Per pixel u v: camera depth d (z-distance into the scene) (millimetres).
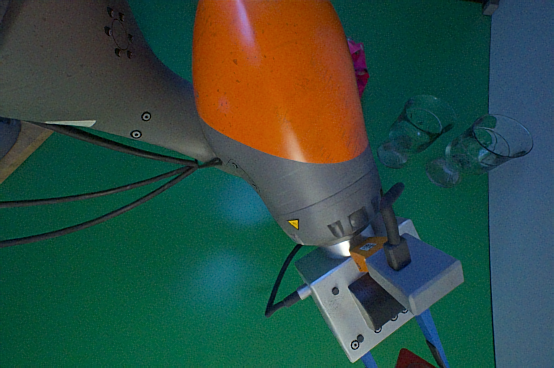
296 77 129
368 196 161
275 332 382
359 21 721
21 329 385
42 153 517
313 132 139
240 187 488
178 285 410
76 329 384
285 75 127
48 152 519
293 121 136
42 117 129
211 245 439
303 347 374
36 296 404
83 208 467
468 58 654
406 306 118
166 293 405
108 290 407
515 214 414
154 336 379
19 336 381
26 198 475
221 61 132
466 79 621
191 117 216
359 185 156
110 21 130
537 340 327
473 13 734
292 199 159
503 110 529
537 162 408
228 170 234
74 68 119
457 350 376
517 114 487
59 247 436
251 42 122
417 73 630
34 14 97
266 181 162
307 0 135
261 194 180
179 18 718
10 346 376
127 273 418
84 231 448
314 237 168
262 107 134
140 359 368
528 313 347
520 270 376
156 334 381
